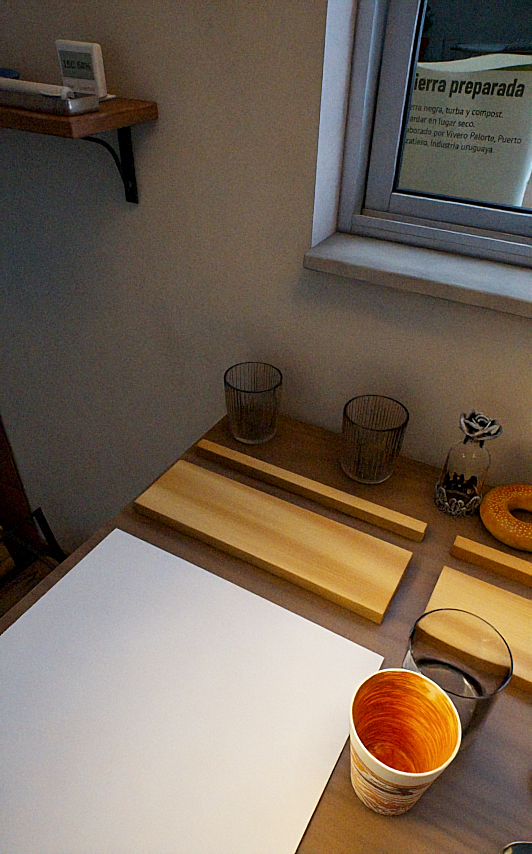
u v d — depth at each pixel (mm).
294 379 870
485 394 732
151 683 554
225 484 750
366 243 755
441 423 785
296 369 858
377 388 806
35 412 1280
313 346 821
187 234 827
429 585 653
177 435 1081
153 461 1163
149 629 600
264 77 660
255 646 586
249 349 882
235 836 457
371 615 610
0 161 930
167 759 501
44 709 533
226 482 753
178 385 1005
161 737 515
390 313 737
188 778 489
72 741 512
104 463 1255
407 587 650
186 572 657
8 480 1508
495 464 778
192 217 807
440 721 456
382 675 463
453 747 423
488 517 703
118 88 758
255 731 521
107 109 689
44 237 973
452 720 439
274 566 650
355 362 801
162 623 605
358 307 754
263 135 696
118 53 732
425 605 632
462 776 497
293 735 519
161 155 780
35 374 1201
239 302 845
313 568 645
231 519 701
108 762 498
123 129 781
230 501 726
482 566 672
